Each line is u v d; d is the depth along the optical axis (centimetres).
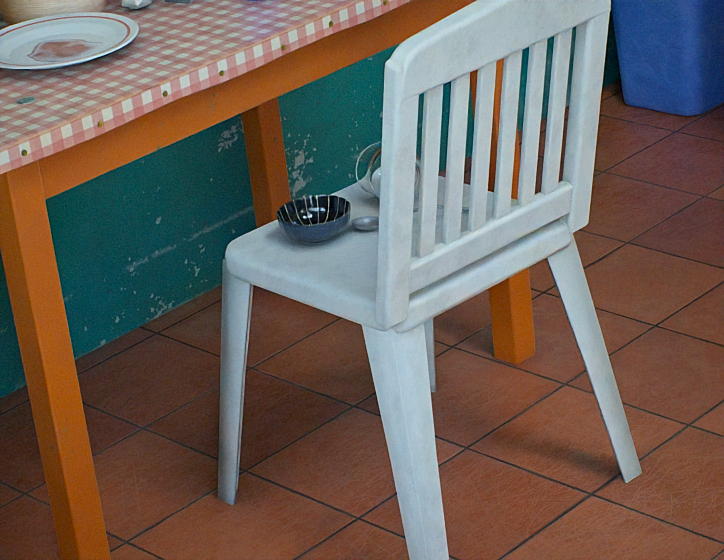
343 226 303.8
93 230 372.3
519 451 330.1
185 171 385.3
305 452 337.0
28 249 274.6
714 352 353.0
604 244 396.6
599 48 289.1
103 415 355.7
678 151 434.0
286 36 294.6
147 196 379.9
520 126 453.9
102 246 374.7
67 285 370.8
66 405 285.5
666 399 340.2
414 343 287.5
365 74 414.6
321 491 325.4
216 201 392.7
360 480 327.2
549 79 457.5
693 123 447.1
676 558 298.3
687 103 449.1
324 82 406.6
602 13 286.1
